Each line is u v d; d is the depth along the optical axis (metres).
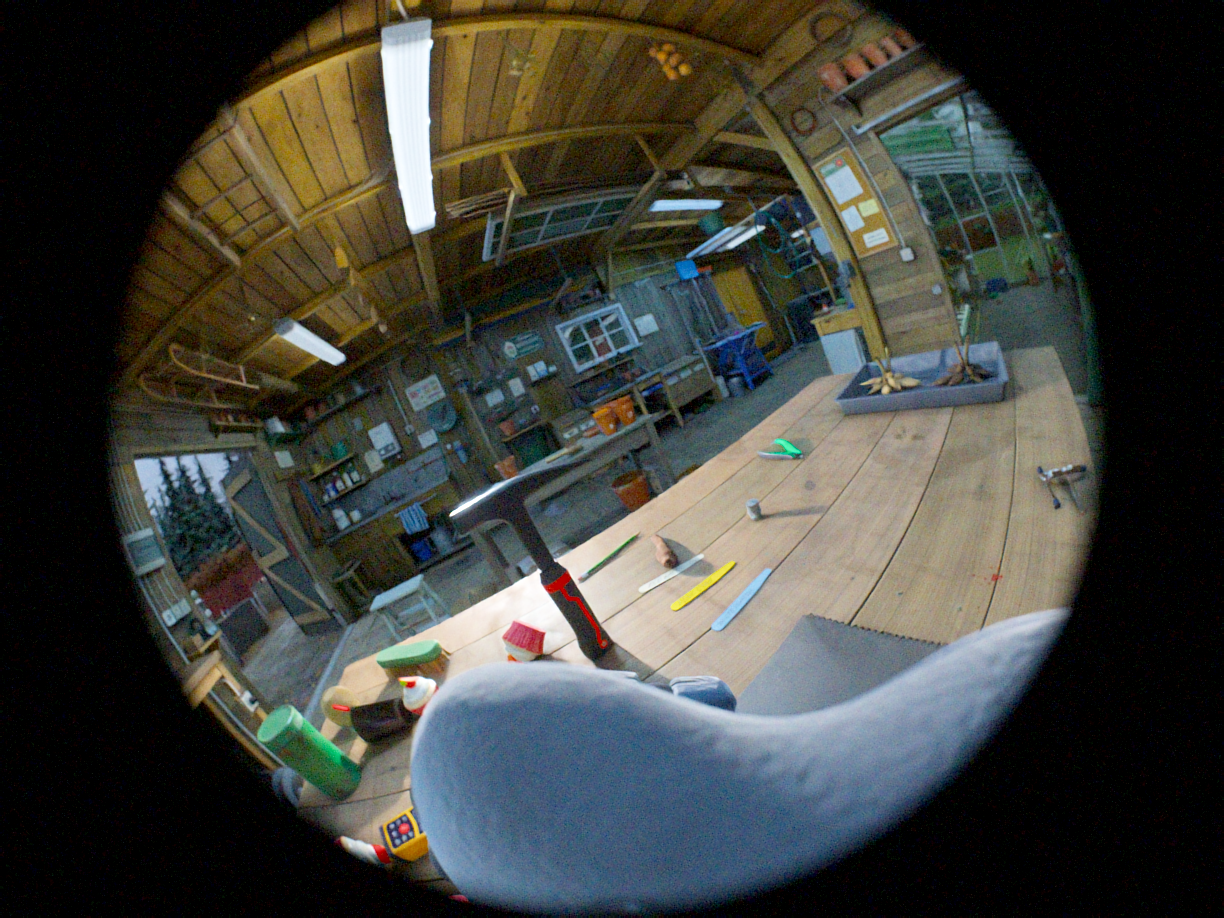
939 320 1.410
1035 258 1.851
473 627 0.584
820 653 0.247
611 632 0.446
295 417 3.096
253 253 0.980
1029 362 0.370
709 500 0.711
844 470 0.542
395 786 0.210
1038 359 0.348
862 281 1.756
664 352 5.102
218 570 4.194
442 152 1.381
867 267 1.711
